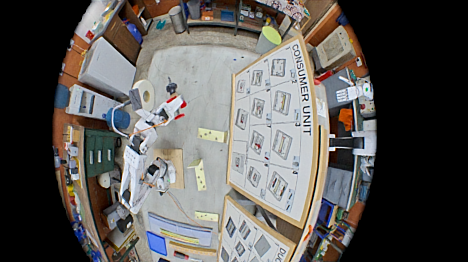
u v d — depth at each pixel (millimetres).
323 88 431
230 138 396
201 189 398
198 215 392
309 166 142
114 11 471
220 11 1117
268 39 930
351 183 403
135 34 1070
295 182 165
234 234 311
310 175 137
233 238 311
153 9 1104
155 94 425
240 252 260
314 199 127
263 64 271
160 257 373
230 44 1304
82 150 414
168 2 1057
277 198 199
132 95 151
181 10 973
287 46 187
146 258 1102
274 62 232
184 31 1320
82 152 413
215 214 392
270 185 225
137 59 1306
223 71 429
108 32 541
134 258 1002
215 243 387
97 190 802
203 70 430
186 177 406
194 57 434
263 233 207
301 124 168
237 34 1317
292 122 189
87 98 581
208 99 423
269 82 253
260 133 277
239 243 277
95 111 700
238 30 1323
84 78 463
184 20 1058
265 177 244
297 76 172
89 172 494
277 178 210
